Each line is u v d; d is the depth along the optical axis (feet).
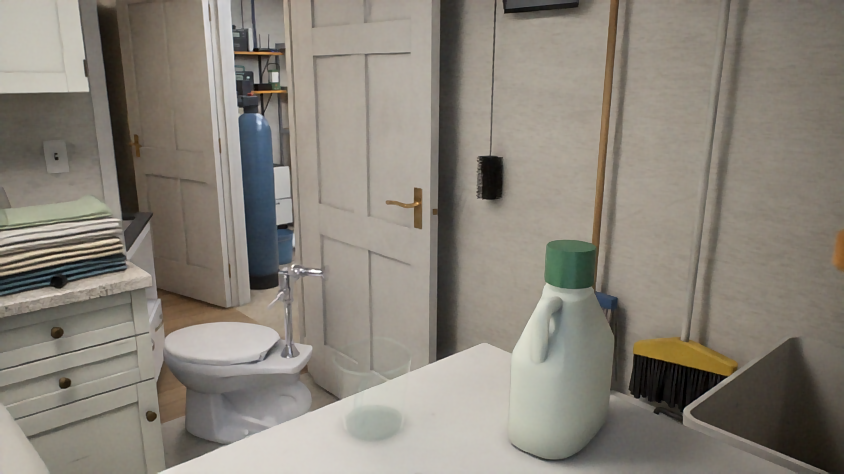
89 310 5.813
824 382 4.890
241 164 13.926
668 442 2.874
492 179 7.093
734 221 5.375
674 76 5.550
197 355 8.103
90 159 7.383
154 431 6.464
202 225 13.322
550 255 2.741
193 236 13.568
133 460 6.402
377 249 8.298
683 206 5.688
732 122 5.251
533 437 2.730
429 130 7.169
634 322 6.265
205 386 8.261
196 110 12.645
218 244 13.098
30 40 5.898
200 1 11.857
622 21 5.825
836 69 4.643
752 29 5.019
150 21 12.825
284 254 16.495
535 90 6.684
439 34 6.965
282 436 2.914
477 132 7.403
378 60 7.703
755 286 5.336
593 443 2.865
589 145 6.307
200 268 13.602
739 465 2.707
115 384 6.105
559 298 2.714
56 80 6.080
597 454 2.782
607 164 6.192
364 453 2.786
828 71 4.683
